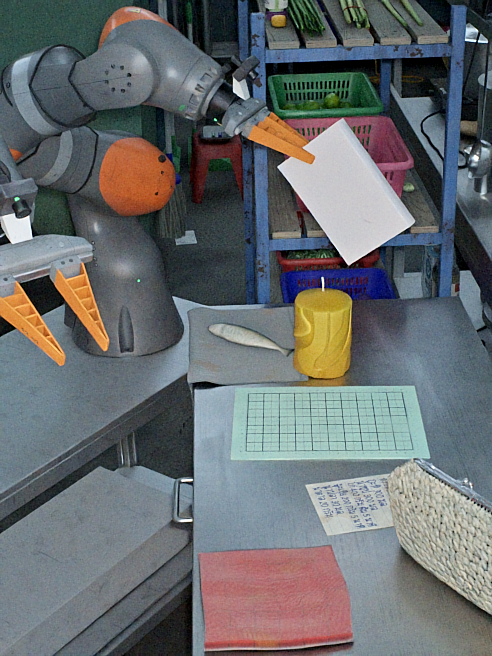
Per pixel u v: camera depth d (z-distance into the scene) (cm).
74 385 227.2
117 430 216.7
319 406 186.8
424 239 231.8
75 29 407.9
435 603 142.8
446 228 230.9
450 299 222.7
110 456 324.1
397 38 213.9
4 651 217.5
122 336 237.6
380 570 148.9
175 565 255.1
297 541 155.0
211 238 471.3
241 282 430.3
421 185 522.2
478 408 185.2
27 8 404.1
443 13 740.9
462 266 394.9
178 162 460.8
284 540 155.2
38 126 184.4
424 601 143.2
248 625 138.5
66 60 179.2
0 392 225.5
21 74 181.4
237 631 137.4
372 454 173.4
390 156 254.0
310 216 237.6
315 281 280.6
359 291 293.0
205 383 195.3
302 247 231.6
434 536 144.1
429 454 173.4
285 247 231.5
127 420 218.5
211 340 209.6
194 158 507.1
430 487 144.3
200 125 619.9
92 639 234.2
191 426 337.5
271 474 169.7
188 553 258.9
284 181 258.1
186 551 259.6
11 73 182.8
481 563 137.8
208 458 174.2
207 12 557.4
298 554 150.5
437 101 340.5
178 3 732.5
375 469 170.1
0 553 244.4
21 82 181.2
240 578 146.5
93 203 228.2
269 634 136.8
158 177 223.0
